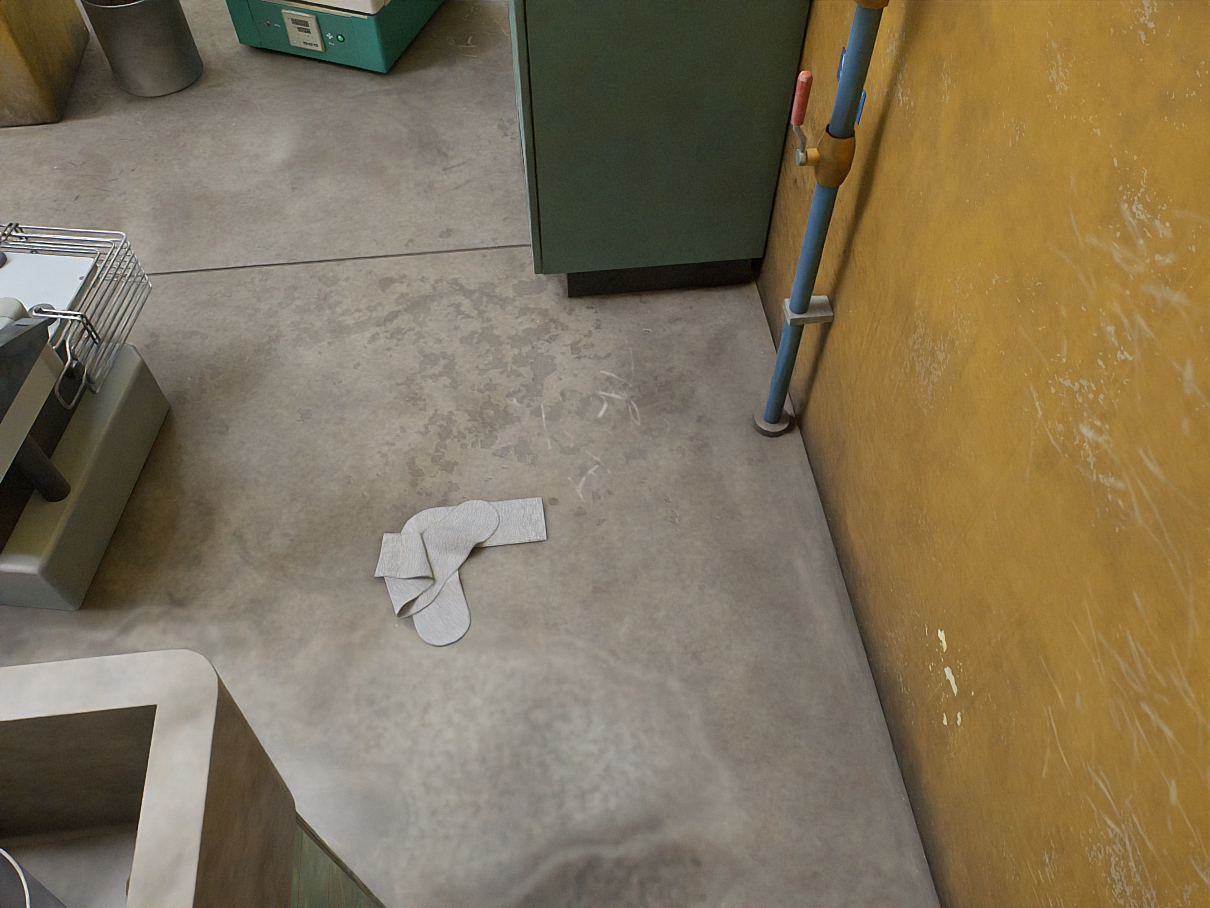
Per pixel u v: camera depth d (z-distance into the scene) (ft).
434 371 6.280
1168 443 2.545
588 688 5.028
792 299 5.125
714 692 5.021
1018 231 3.202
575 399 6.154
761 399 6.168
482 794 4.706
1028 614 3.379
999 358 3.413
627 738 4.875
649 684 5.044
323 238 7.009
